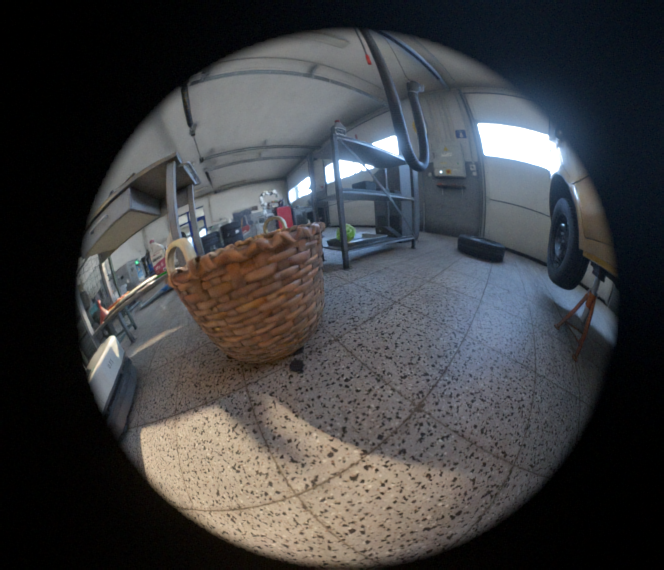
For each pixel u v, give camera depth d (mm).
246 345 288
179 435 123
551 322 299
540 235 953
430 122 1368
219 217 5661
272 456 173
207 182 3549
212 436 170
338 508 87
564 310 302
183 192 451
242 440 189
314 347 445
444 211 2295
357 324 523
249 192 6122
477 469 90
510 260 1137
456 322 466
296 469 156
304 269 316
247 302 244
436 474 119
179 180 336
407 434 209
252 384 326
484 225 1794
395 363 369
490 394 221
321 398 301
